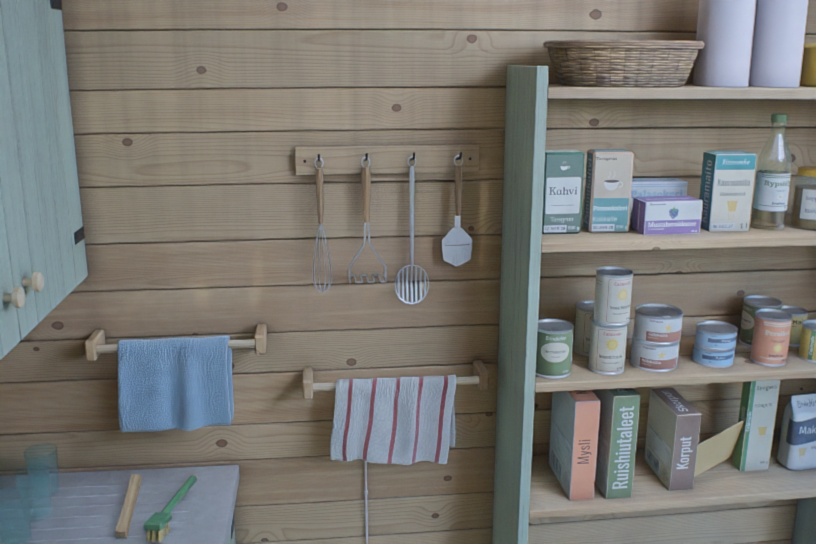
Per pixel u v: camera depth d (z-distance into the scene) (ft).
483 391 6.297
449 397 5.950
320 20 5.442
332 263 5.891
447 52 5.594
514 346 5.679
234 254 5.790
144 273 5.750
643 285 6.221
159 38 5.351
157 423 5.715
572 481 5.772
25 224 4.476
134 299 5.791
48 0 4.943
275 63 5.481
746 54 5.247
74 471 6.080
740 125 5.976
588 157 5.439
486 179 5.871
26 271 4.471
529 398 5.450
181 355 5.618
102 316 5.796
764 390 6.036
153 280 5.771
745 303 6.110
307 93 5.557
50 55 4.966
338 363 6.098
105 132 5.470
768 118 5.988
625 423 5.680
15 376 5.836
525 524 5.706
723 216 5.481
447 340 6.151
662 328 5.543
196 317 5.878
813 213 5.508
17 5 4.416
